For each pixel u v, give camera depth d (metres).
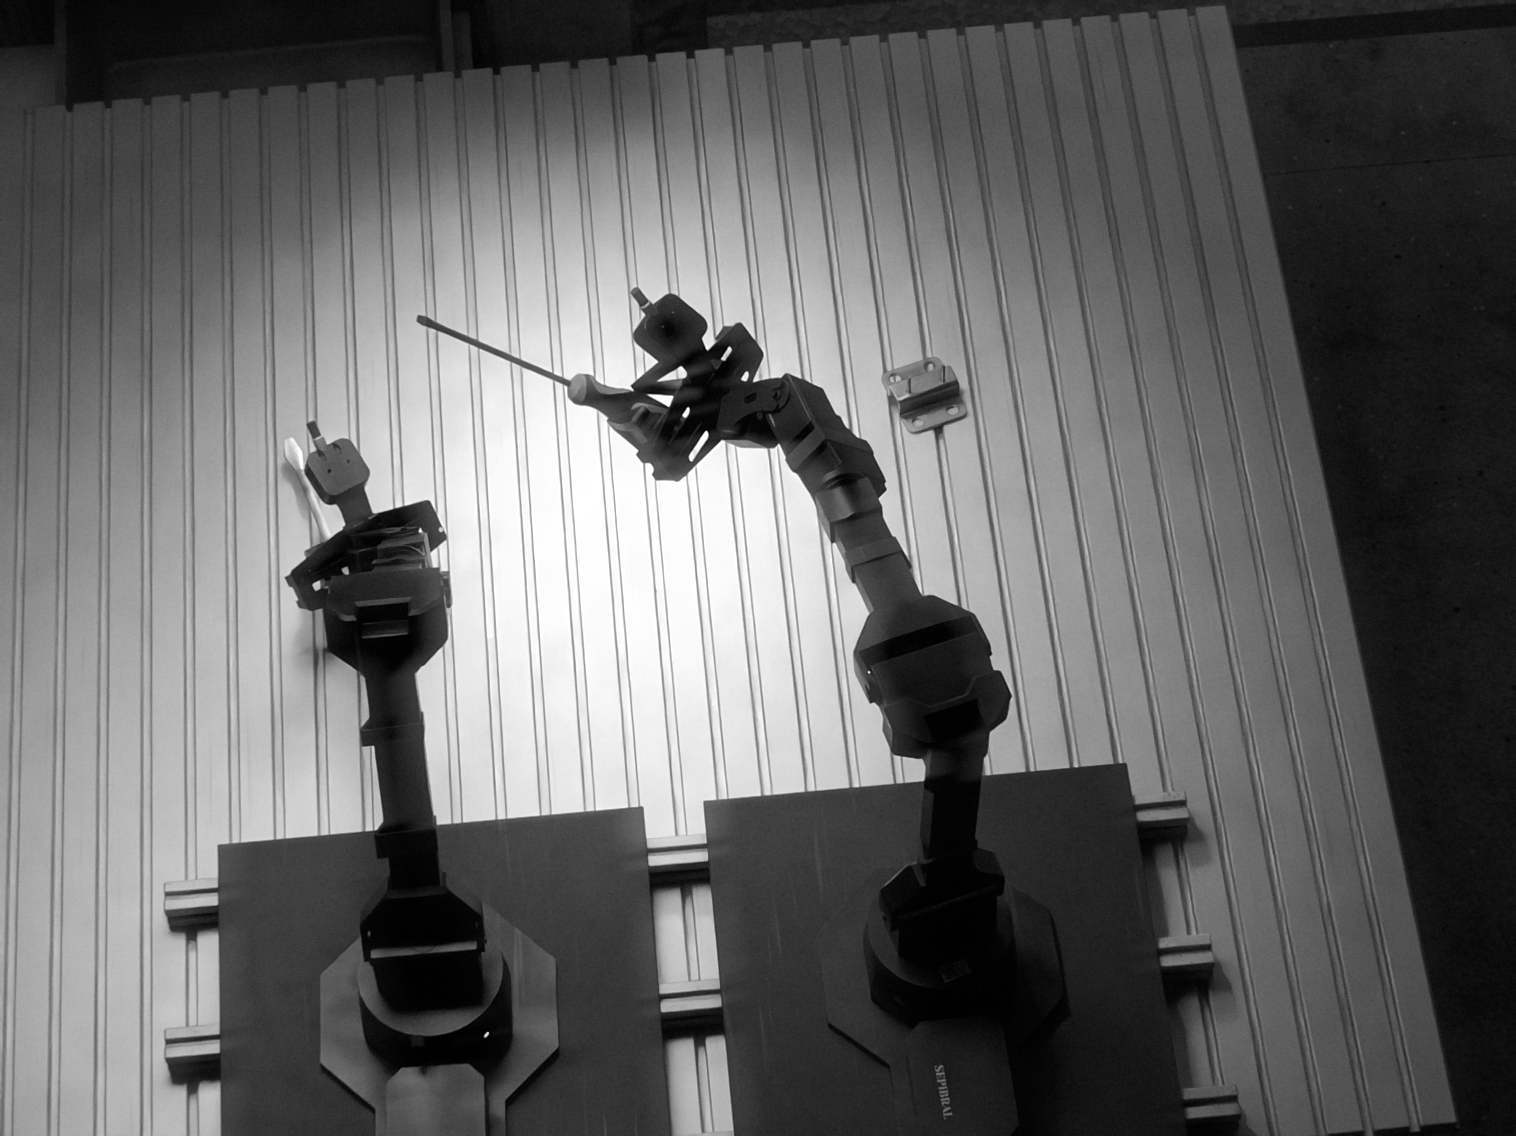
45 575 3.581
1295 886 3.360
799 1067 3.237
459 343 3.716
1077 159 3.820
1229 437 3.628
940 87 3.877
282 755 3.466
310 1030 3.270
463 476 3.629
